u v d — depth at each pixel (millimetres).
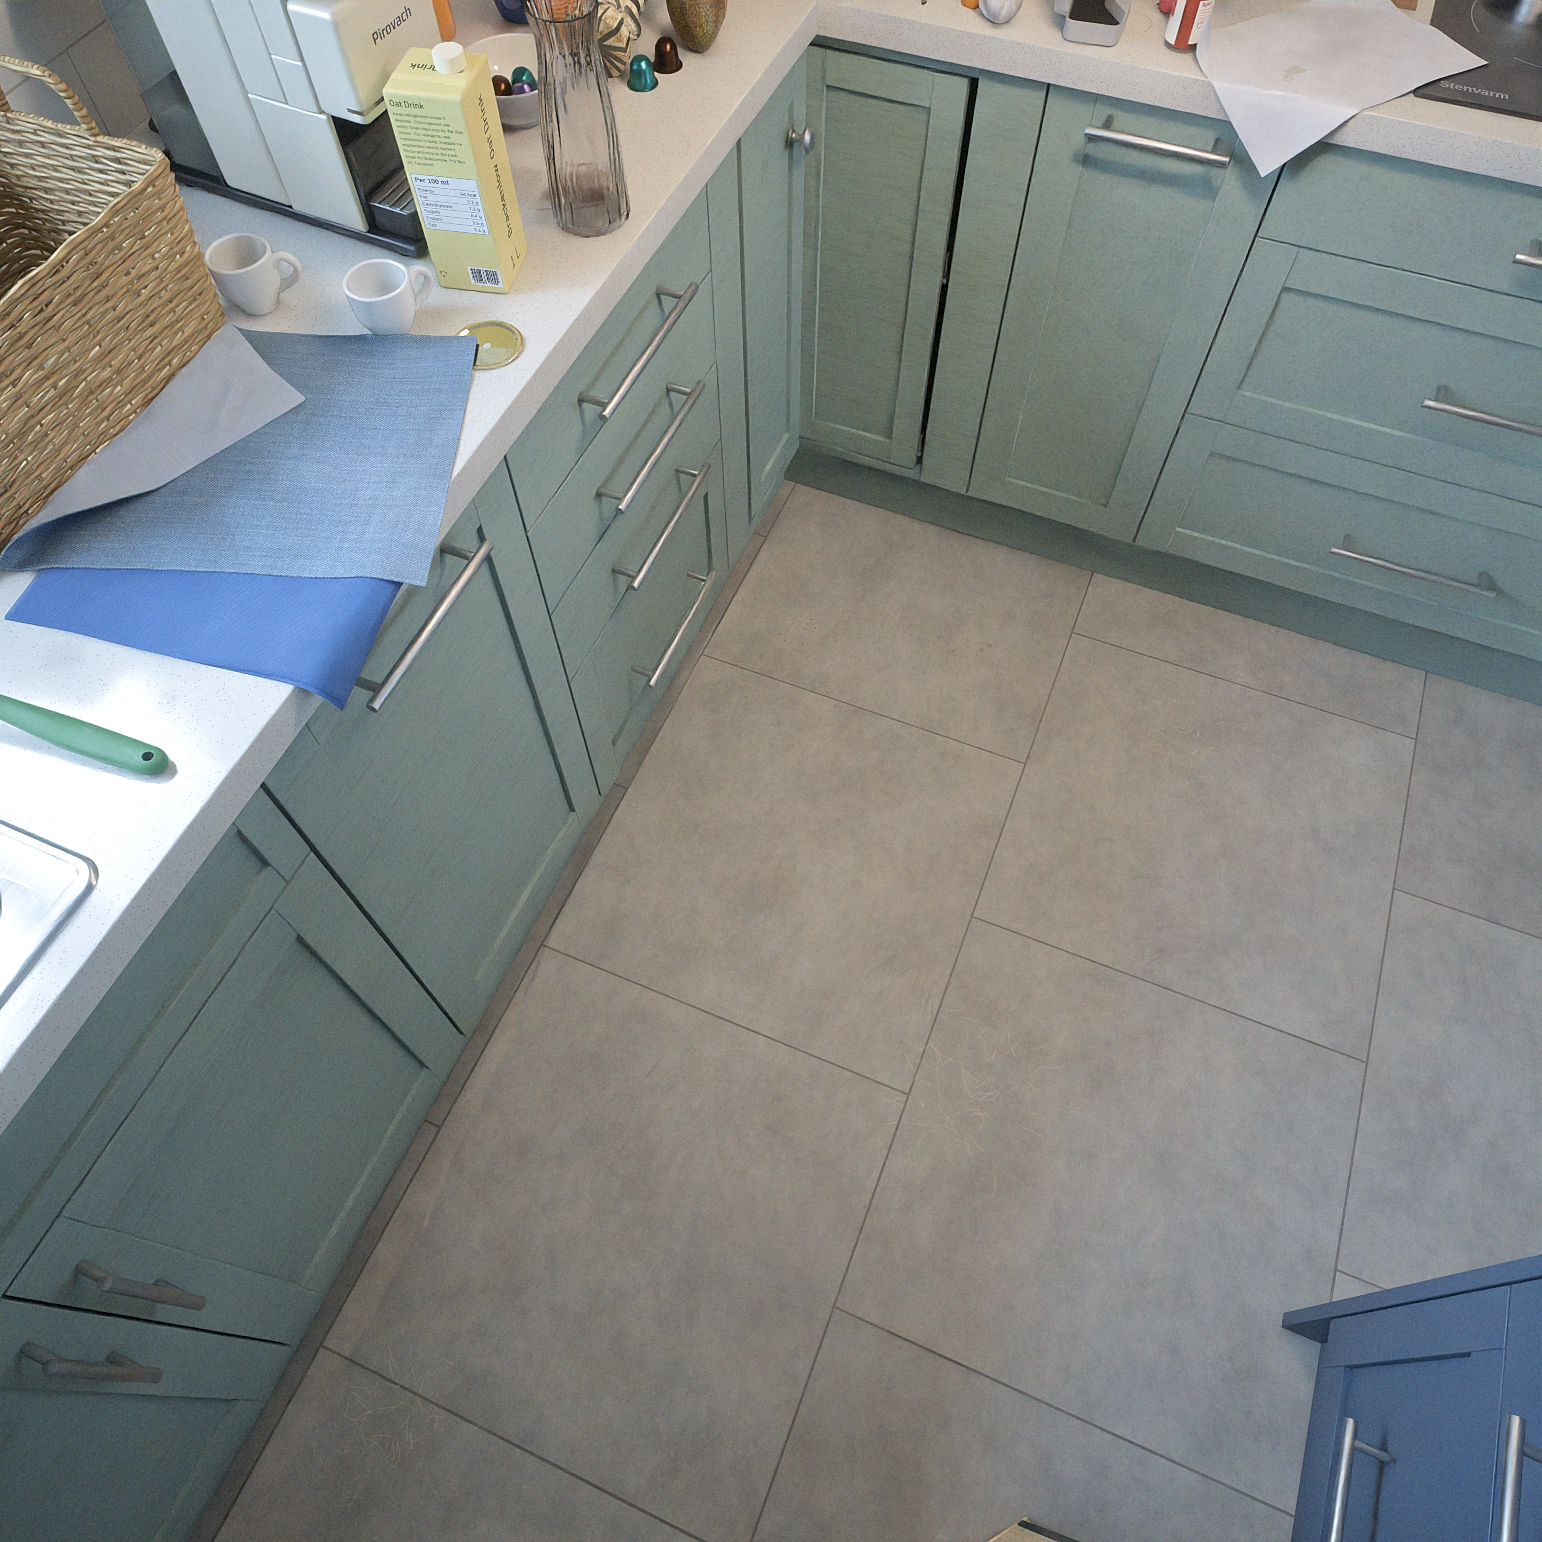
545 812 1526
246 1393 1252
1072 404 1764
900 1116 1601
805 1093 1618
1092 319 1631
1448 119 1252
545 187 1203
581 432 1232
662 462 1477
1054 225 1531
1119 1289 1485
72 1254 888
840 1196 1547
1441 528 1685
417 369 1058
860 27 1400
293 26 970
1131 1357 1445
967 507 2090
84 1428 997
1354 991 1687
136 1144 917
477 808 1323
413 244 1127
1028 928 1743
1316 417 1609
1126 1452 1392
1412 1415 1097
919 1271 1498
